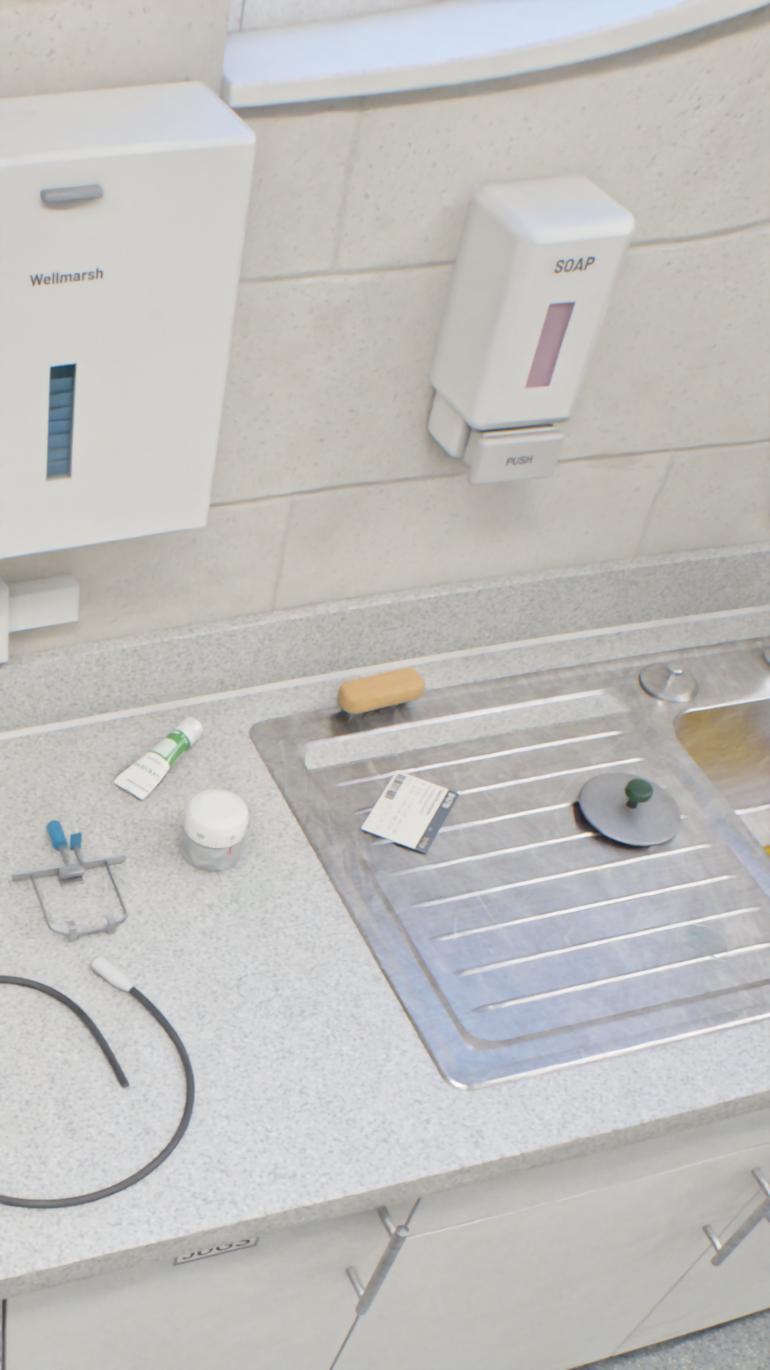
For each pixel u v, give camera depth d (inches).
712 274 49.15
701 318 50.55
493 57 40.46
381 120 41.63
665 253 47.95
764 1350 79.84
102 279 38.92
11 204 36.45
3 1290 44.05
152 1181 45.44
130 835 54.65
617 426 53.83
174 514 46.33
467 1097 47.42
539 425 48.94
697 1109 47.26
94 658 55.91
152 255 38.67
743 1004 49.72
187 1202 44.98
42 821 55.09
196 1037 48.88
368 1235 51.44
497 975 50.76
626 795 54.52
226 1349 57.33
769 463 57.36
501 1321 64.15
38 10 36.84
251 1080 47.81
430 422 51.08
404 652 60.27
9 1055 48.40
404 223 44.63
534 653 61.34
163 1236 44.26
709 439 55.48
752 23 43.10
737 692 59.94
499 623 60.31
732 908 52.77
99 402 42.20
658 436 54.73
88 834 54.67
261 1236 48.92
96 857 53.95
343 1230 50.43
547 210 42.93
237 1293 52.66
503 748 57.88
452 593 58.16
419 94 41.31
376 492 53.74
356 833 54.95
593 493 56.45
